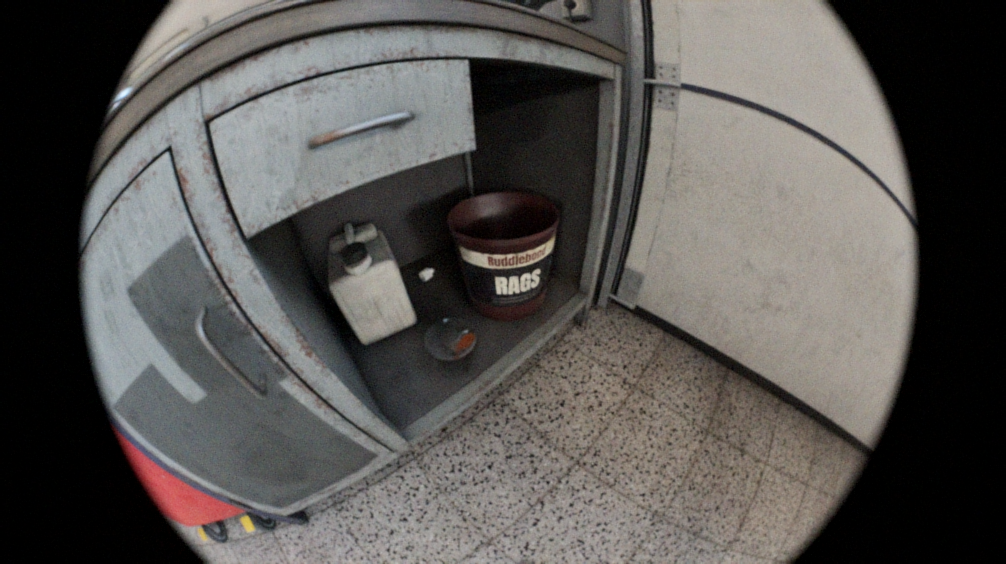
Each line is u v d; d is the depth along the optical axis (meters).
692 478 0.385
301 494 0.272
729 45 0.273
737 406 0.505
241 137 0.118
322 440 0.284
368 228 0.687
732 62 0.295
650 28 0.426
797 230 0.335
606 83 0.453
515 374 0.754
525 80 0.625
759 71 0.251
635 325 0.862
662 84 0.460
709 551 0.170
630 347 0.788
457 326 0.665
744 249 0.486
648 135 0.623
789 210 0.341
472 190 1.061
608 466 0.486
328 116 0.168
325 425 0.282
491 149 0.870
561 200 0.751
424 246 1.034
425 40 0.189
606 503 0.403
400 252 0.965
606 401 0.644
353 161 0.204
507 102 0.713
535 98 0.635
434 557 0.307
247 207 0.146
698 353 0.711
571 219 0.755
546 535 0.357
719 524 0.229
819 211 0.261
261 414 0.198
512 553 0.323
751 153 0.377
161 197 0.070
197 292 0.121
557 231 0.820
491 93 0.738
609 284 0.878
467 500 0.446
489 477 0.498
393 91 0.197
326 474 0.310
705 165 0.494
